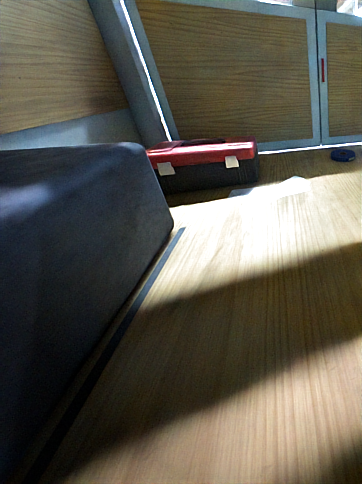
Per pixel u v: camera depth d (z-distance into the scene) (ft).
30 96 1.833
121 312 1.315
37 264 0.892
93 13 2.627
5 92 1.666
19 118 1.736
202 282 1.519
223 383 1.022
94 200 1.190
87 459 0.812
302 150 4.352
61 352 0.939
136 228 1.485
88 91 2.409
